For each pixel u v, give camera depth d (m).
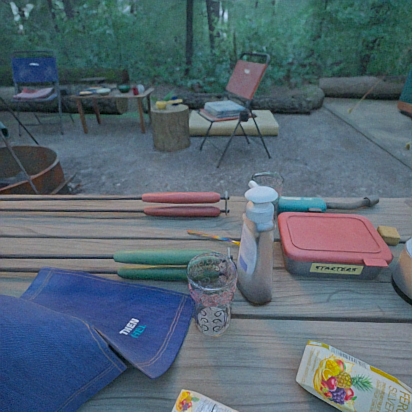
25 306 0.267
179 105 2.984
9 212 0.619
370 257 0.404
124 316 0.382
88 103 4.234
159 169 2.576
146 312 0.388
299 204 0.583
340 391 0.270
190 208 0.579
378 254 0.409
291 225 0.473
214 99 4.354
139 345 0.337
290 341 0.352
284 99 4.152
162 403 0.295
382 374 0.274
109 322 0.369
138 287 0.426
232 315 0.391
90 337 0.271
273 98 4.191
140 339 0.348
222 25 12.332
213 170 2.543
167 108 2.873
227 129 3.294
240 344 0.350
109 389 0.308
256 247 0.355
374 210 0.605
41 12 10.796
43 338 0.250
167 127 2.819
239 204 0.634
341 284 0.430
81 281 0.430
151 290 0.421
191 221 0.579
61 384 0.262
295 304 0.400
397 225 0.558
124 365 0.299
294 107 4.122
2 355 0.230
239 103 4.266
